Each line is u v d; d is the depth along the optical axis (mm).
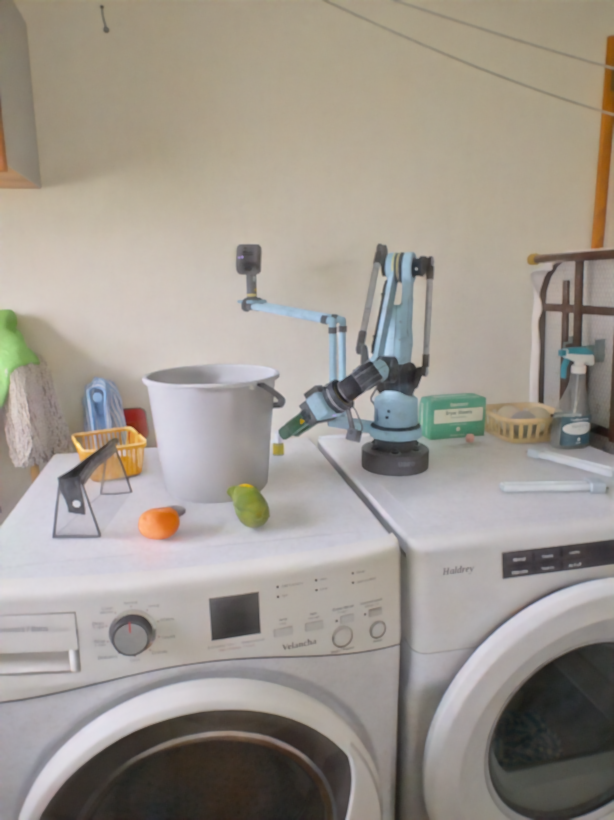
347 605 916
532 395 1773
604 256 1381
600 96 1724
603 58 1702
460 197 1700
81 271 1530
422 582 962
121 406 1563
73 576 852
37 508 1114
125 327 1582
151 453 1470
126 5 1425
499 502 1128
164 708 812
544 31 1650
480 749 1003
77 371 1580
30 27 1392
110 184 1502
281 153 1572
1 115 1154
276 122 1553
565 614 950
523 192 1737
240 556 910
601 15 1674
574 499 1137
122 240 1535
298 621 891
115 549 937
